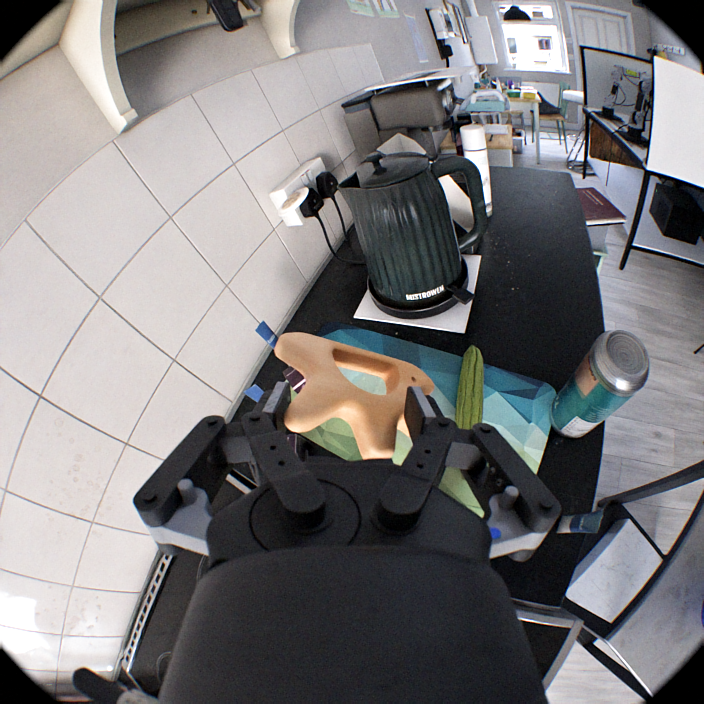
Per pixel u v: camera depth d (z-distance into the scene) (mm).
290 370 471
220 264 440
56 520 223
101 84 152
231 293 474
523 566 239
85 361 275
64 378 249
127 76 192
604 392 194
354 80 590
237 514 70
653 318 1057
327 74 503
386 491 73
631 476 779
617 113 1157
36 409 214
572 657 456
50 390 232
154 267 341
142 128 251
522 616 193
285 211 422
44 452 221
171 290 374
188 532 66
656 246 1028
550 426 317
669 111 404
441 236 384
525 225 535
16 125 98
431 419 124
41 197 174
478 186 363
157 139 277
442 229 382
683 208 797
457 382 403
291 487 73
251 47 326
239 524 67
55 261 214
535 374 365
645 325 1066
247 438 107
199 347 438
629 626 163
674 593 146
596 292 389
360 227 405
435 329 470
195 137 326
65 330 244
